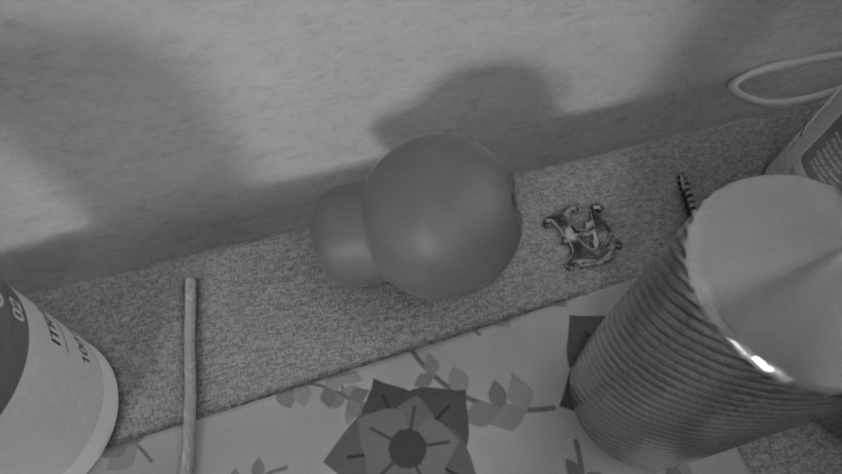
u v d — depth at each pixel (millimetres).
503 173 253
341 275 268
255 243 312
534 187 327
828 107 275
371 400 271
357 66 300
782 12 358
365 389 273
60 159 297
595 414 243
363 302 295
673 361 172
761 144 341
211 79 281
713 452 212
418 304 295
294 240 312
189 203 359
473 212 238
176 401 273
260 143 330
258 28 263
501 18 299
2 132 272
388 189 246
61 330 239
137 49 255
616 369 212
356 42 286
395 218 242
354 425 266
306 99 310
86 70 256
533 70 341
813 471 256
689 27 346
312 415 268
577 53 339
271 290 299
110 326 290
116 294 298
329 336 287
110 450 260
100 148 299
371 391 273
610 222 316
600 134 423
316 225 265
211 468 257
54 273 382
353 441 262
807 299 141
